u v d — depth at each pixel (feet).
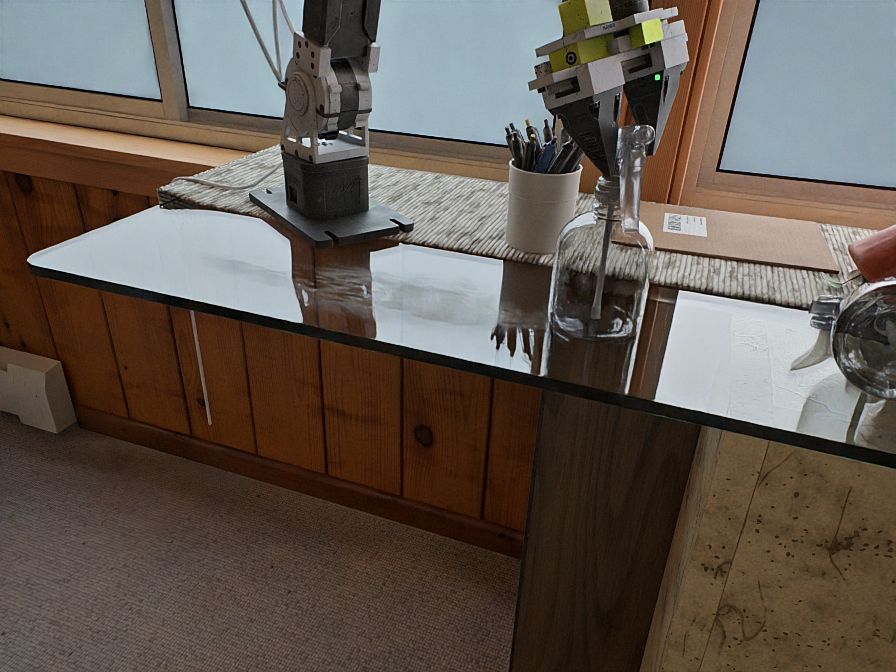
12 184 4.679
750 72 3.259
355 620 4.043
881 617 1.764
